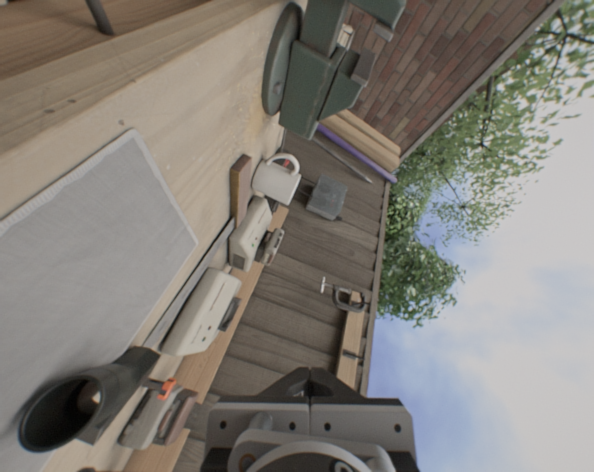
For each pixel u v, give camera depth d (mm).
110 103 97
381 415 79
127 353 209
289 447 57
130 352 211
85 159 96
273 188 423
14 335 98
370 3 191
